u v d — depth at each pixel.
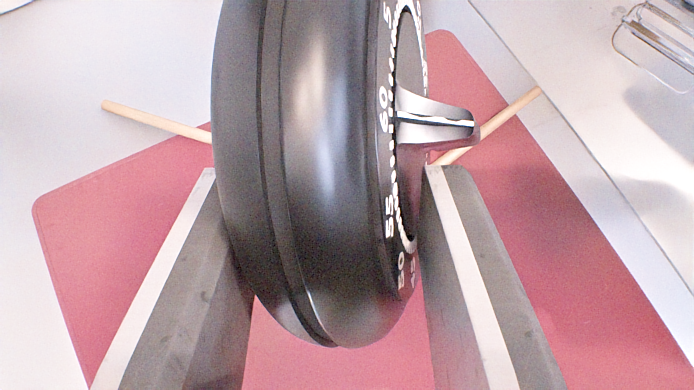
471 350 0.057
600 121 0.380
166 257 0.068
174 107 0.359
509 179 0.350
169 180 0.332
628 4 0.438
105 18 0.390
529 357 0.052
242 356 0.081
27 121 0.347
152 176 0.333
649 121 0.384
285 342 0.295
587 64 0.403
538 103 0.383
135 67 0.372
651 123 0.384
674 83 0.403
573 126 0.377
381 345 0.298
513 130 0.367
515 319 0.057
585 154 0.367
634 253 0.337
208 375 0.061
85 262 0.306
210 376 0.062
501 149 0.359
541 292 0.318
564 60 0.403
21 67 0.366
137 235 0.315
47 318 0.292
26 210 0.320
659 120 0.385
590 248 0.333
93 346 0.285
